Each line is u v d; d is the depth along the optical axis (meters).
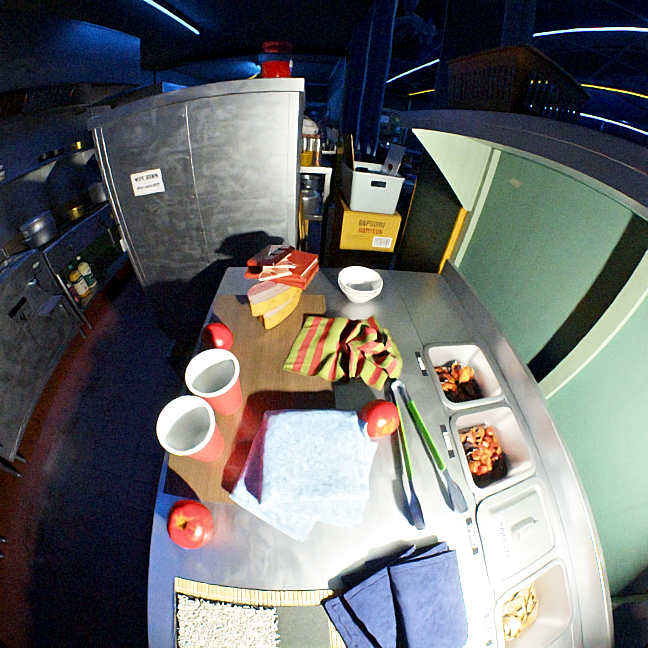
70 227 1.176
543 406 0.326
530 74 0.154
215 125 0.489
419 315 0.571
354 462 0.291
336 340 0.474
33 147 0.757
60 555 0.371
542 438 0.312
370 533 0.244
